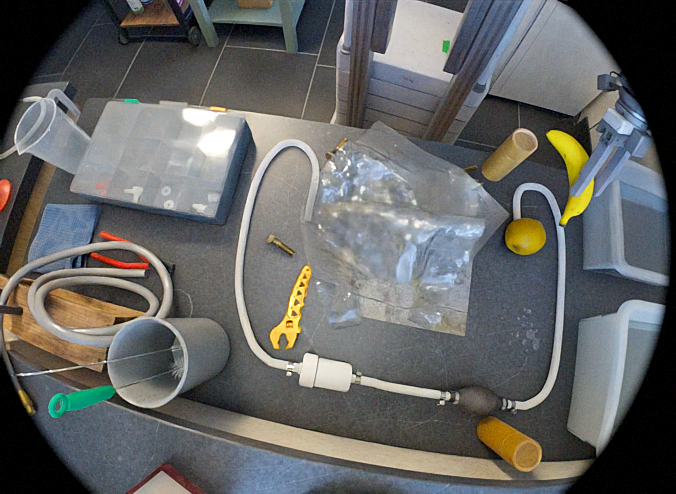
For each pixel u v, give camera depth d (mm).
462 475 373
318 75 1649
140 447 306
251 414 462
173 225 536
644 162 1023
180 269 517
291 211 537
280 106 1606
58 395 193
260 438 393
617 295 490
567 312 486
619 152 379
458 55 689
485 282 502
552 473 382
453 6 1775
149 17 1594
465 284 501
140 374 376
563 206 530
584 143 1444
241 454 305
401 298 498
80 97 1675
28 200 600
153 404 320
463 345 480
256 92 1631
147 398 335
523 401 456
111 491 292
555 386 459
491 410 422
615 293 491
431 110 1047
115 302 505
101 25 1833
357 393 467
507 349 476
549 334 479
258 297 504
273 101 1614
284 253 520
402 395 464
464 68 715
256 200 543
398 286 502
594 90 1296
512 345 477
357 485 296
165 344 456
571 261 506
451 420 453
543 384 461
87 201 551
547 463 426
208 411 445
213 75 1668
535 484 293
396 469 313
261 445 315
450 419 454
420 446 446
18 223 581
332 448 407
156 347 431
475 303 494
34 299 353
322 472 300
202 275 514
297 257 518
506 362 471
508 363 471
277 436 412
